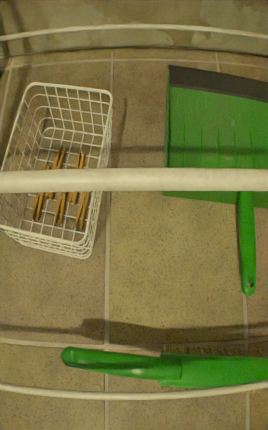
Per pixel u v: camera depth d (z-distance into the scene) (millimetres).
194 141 513
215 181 104
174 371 354
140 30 540
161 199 488
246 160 504
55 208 485
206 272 456
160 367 354
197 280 453
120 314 440
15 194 448
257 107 534
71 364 352
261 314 437
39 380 412
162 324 435
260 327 431
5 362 418
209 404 402
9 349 424
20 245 468
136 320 437
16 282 452
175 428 393
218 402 402
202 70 560
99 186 106
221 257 462
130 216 481
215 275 454
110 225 477
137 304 444
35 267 459
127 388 410
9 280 453
